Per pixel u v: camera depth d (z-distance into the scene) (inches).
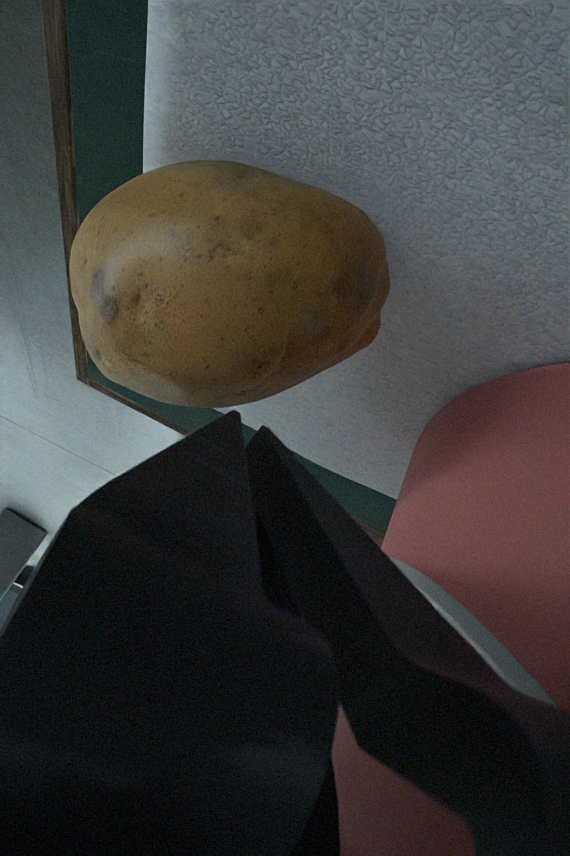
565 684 4.52
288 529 3.08
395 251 7.04
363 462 11.04
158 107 6.74
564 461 6.04
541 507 5.78
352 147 6.23
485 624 5.22
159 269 5.51
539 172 5.67
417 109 5.66
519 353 7.52
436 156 5.94
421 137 5.86
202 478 2.43
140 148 7.41
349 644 2.31
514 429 6.76
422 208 6.45
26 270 59.37
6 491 133.52
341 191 6.70
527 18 4.77
